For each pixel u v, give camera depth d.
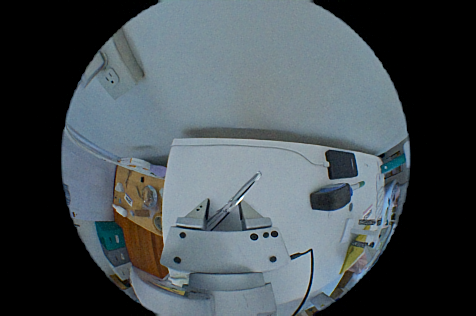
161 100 0.133
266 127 0.209
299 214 0.153
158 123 0.195
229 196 0.168
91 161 0.470
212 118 0.190
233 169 0.183
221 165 0.185
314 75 0.080
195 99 0.142
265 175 0.178
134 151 0.382
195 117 0.185
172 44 0.052
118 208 0.359
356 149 0.231
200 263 0.051
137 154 0.428
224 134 0.246
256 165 0.184
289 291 0.082
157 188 0.459
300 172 0.178
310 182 0.171
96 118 0.101
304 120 0.169
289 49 0.060
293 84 0.104
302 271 0.105
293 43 0.051
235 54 0.076
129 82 0.061
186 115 0.178
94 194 0.455
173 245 0.060
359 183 0.145
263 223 0.098
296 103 0.135
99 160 0.639
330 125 0.163
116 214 0.772
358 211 0.132
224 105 0.157
